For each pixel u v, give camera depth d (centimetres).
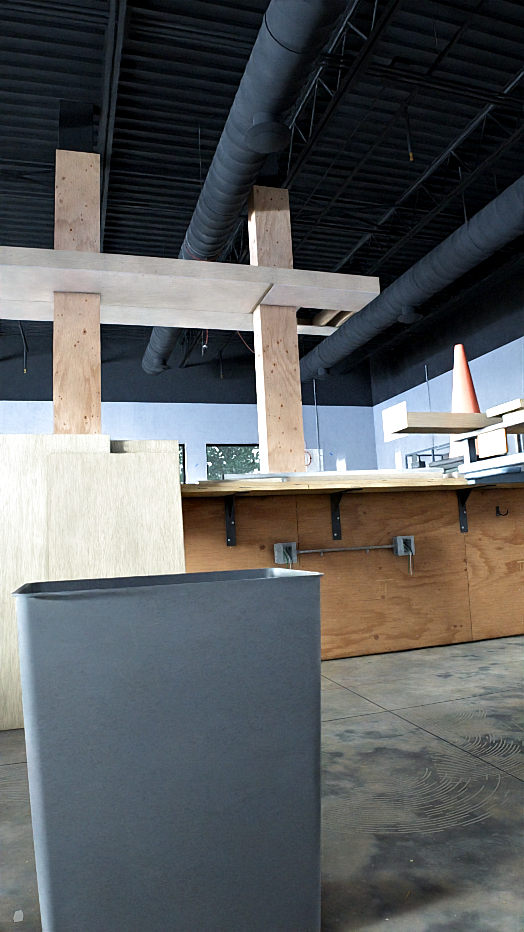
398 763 170.5
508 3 413.3
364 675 279.5
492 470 134.8
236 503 311.5
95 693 87.7
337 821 137.3
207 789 91.2
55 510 242.9
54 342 465.8
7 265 421.4
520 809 136.4
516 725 195.5
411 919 99.0
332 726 207.7
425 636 333.2
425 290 714.9
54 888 83.3
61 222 479.8
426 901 103.8
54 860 83.7
